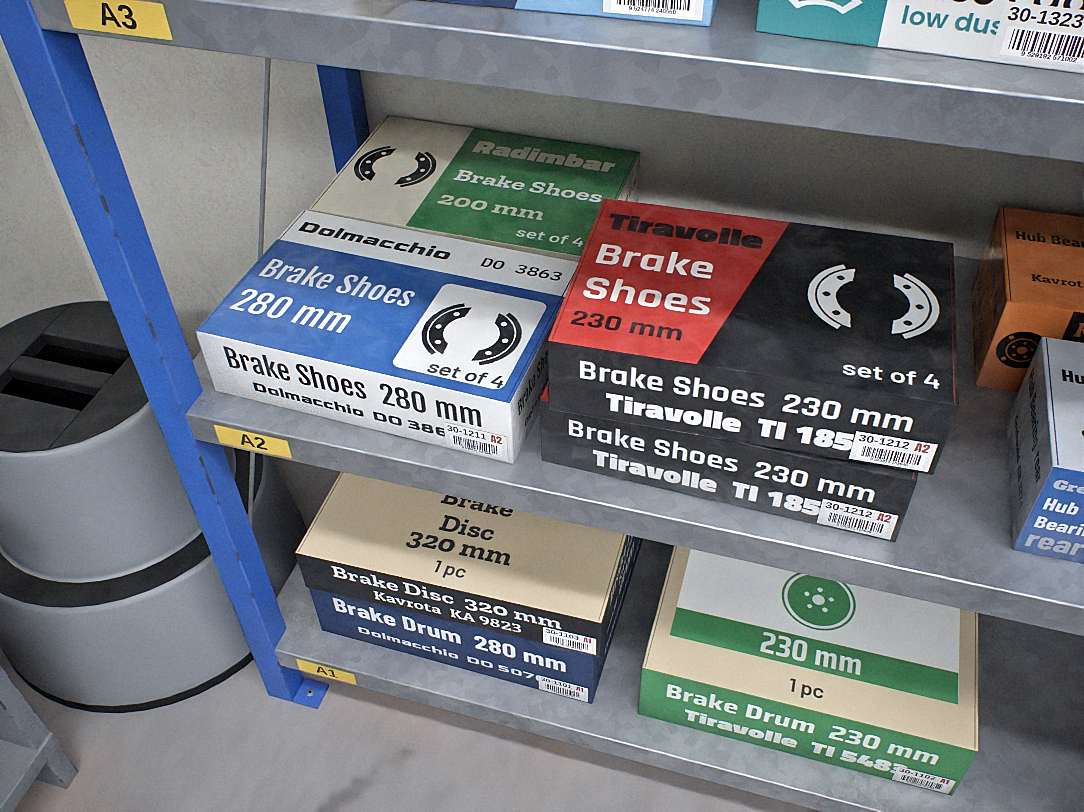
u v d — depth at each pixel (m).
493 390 0.851
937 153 1.030
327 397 0.915
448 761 1.248
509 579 1.092
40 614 1.187
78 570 1.195
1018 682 1.176
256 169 1.305
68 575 1.202
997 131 0.548
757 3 0.615
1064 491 0.760
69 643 1.214
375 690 1.221
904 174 1.055
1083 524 0.777
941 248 0.854
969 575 0.800
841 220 1.113
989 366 0.932
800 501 0.825
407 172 1.092
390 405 0.893
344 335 0.904
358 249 0.995
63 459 1.087
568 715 1.158
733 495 0.846
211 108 1.259
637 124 1.105
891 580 0.819
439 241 1.002
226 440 0.954
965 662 1.084
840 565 0.825
